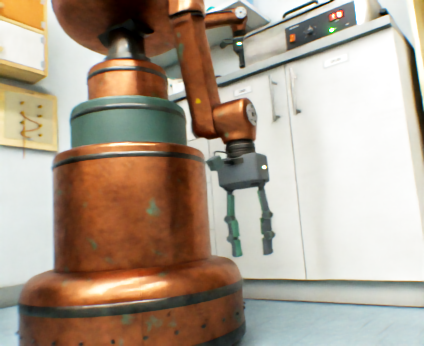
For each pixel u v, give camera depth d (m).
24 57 1.869
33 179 1.969
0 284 1.778
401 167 1.178
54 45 2.174
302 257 1.350
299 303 1.355
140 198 0.832
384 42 1.235
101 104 0.901
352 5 1.353
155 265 0.820
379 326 0.988
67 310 0.731
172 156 0.880
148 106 0.915
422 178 1.240
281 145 1.431
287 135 1.419
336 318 1.104
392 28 1.224
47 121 2.051
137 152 0.843
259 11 2.027
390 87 1.214
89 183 0.835
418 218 1.140
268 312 1.249
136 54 1.015
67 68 2.218
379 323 1.016
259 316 1.203
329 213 1.303
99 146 0.842
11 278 1.818
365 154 1.246
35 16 1.945
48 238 1.985
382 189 1.207
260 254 1.452
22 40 1.873
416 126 1.288
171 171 0.874
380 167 1.215
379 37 1.245
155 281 0.756
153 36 1.091
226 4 1.929
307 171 1.362
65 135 2.145
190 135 1.706
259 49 1.574
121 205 0.822
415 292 1.167
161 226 0.840
